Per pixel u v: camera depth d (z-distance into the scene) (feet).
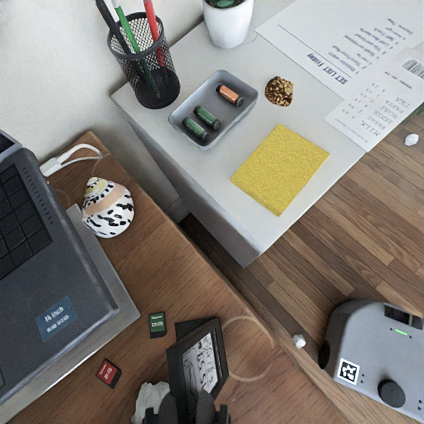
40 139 1.283
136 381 0.947
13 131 1.161
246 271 3.336
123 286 1.052
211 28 1.194
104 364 0.977
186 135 1.080
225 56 1.280
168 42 1.401
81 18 1.028
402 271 3.053
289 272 3.249
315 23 1.253
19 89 1.055
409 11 1.187
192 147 1.140
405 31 1.155
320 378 2.844
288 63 1.205
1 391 0.581
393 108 1.041
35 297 0.640
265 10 1.338
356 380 2.370
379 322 2.486
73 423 0.936
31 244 0.687
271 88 1.116
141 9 1.169
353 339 2.475
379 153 3.561
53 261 0.664
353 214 3.353
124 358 0.979
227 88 1.142
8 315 0.636
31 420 0.961
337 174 0.996
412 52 1.109
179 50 1.343
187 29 1.428
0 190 0.763
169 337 0.978
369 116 1.043
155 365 0.955
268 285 3.239
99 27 1.099
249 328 0.945
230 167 1.078
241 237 1.225
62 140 1.377
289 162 0.989
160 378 0.938
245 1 1.078
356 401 2.729
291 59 1.208
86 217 1.016
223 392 0.893
